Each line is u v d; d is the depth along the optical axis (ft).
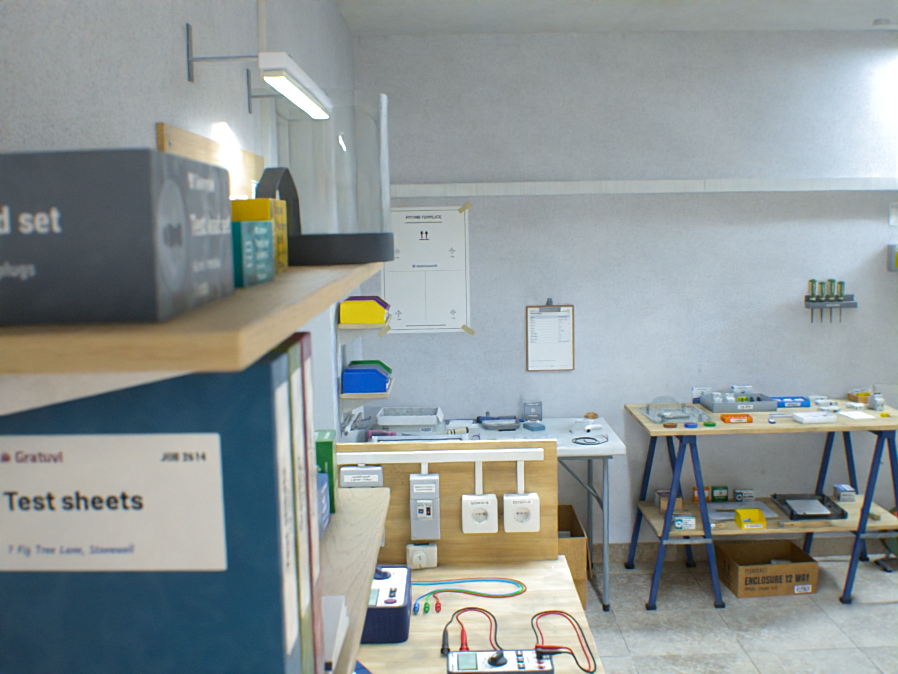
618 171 15.278
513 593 7.202
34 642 2.017
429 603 7.077
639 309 15.533
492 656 5.729
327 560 3.755
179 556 1.990
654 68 15.094
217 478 1.970
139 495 1.976
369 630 6.395
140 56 4.480
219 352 1.468
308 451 2.387
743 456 15.820
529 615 6.821
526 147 15.229
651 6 13.248
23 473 1.974
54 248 1.564
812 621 13.417
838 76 15.116
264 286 2.480
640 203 15.337
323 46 11.343
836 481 15.878
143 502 1.978
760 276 15.479
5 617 2.012
